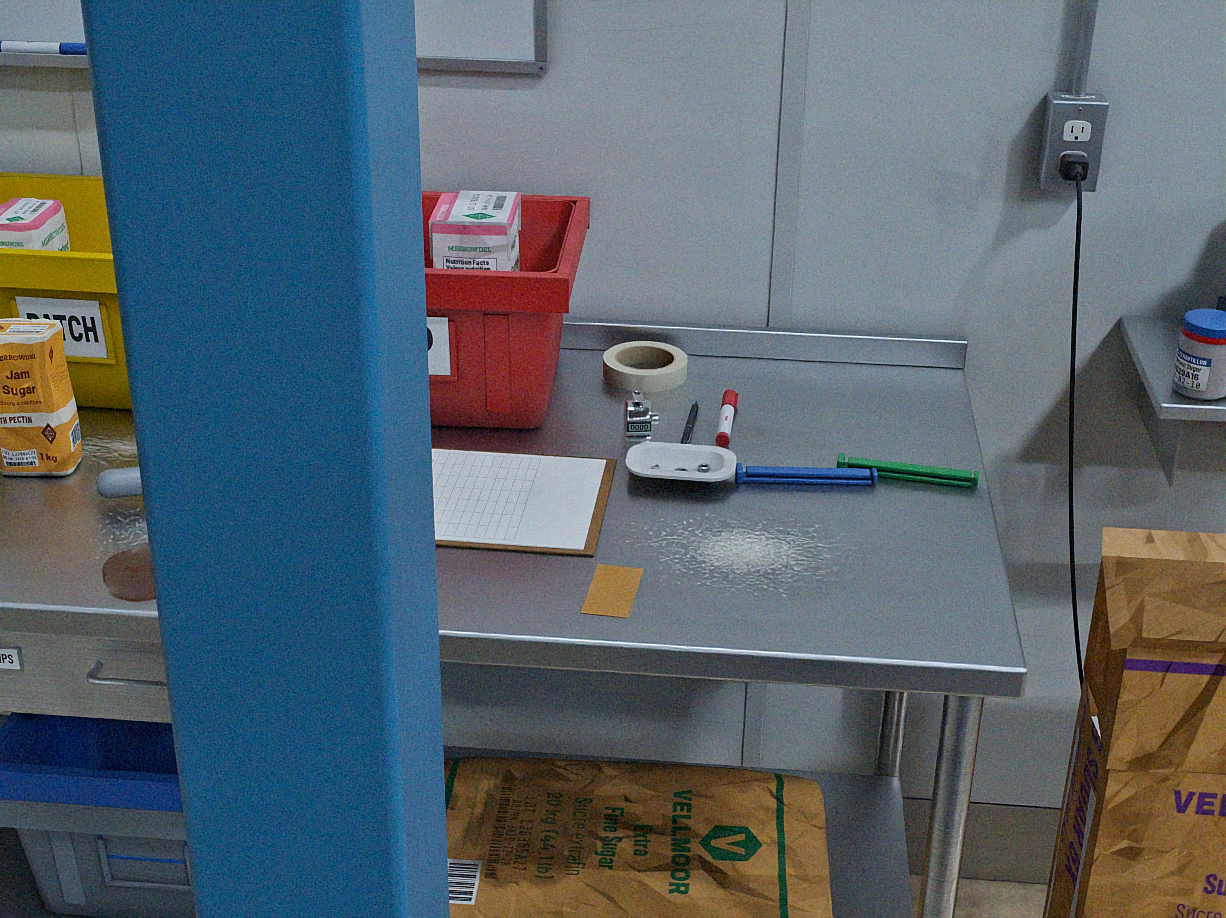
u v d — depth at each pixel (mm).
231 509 409
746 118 2228
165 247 380
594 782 2402
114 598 1779
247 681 431
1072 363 2185
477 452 2076
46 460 2001
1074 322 2160
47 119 2321
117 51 360
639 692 2653
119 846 2209
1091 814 2071
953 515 1962
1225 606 2121
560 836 2302
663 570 1844
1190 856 2034
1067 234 2257
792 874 2239
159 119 366
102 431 2125
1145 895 2068
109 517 1932
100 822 2163
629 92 2228
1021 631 2538
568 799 2369
